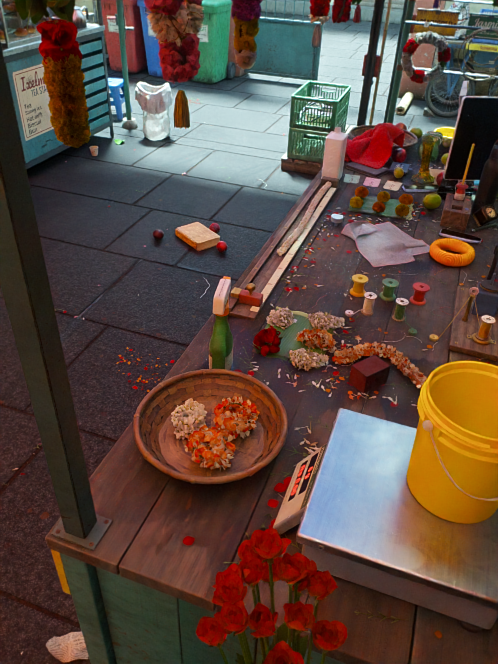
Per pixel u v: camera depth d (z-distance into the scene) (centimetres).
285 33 648.7
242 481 109.4
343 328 151.3
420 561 83.2
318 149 453.1
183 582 92.5
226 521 102.0
